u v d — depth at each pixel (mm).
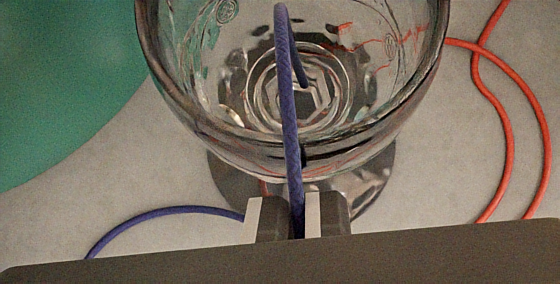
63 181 394
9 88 353
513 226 144
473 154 397
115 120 396
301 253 142
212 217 393
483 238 142
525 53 401
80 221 392
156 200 393
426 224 394
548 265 132
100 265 145
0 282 143
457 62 401
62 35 354
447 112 398
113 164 394
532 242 139
